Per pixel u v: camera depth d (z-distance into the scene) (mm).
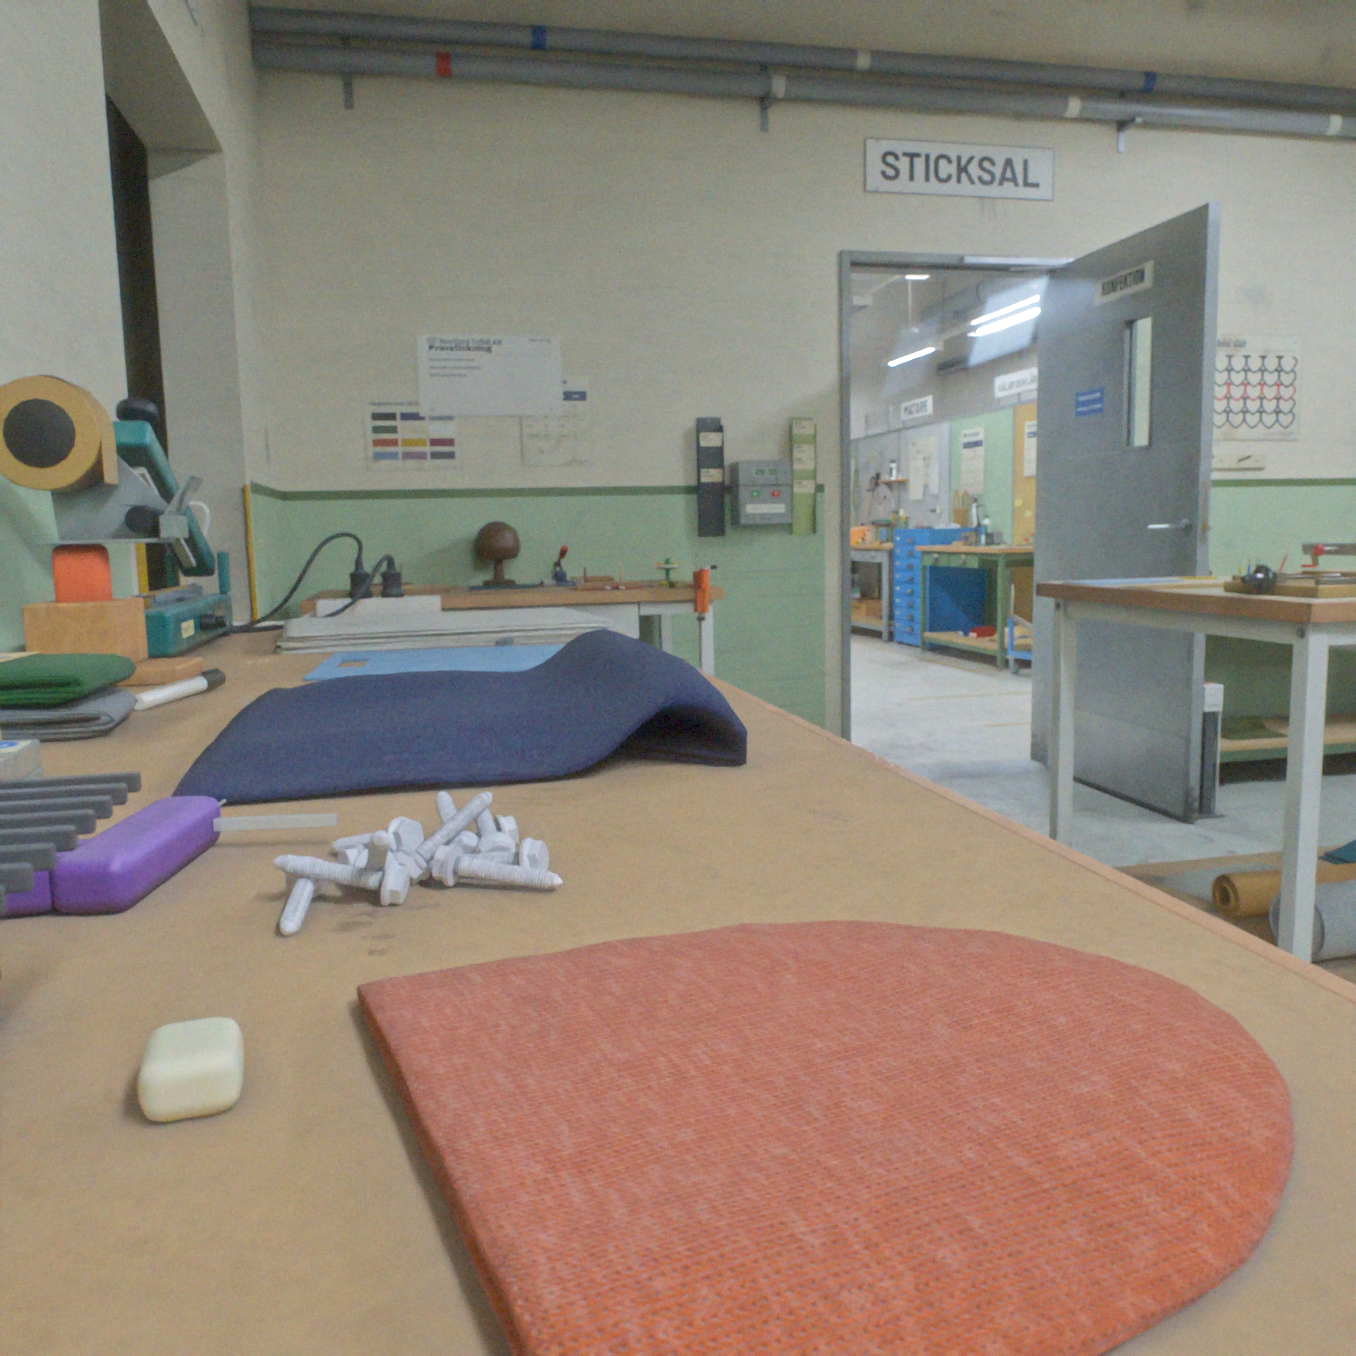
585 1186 231
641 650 808
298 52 3749
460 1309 209
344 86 3885
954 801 589
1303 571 2245
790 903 433
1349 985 346
